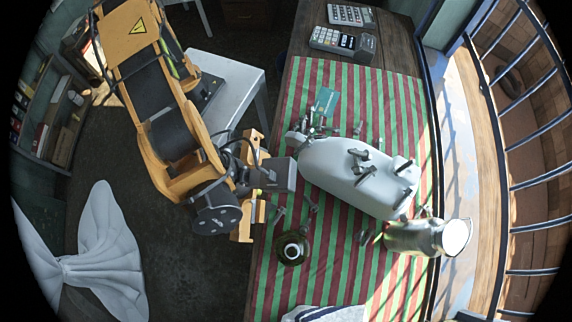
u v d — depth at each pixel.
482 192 0.503
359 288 0.434
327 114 0.558
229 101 0.595
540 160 1.568
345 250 0.463
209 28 1.798
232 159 0.300
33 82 0.836
